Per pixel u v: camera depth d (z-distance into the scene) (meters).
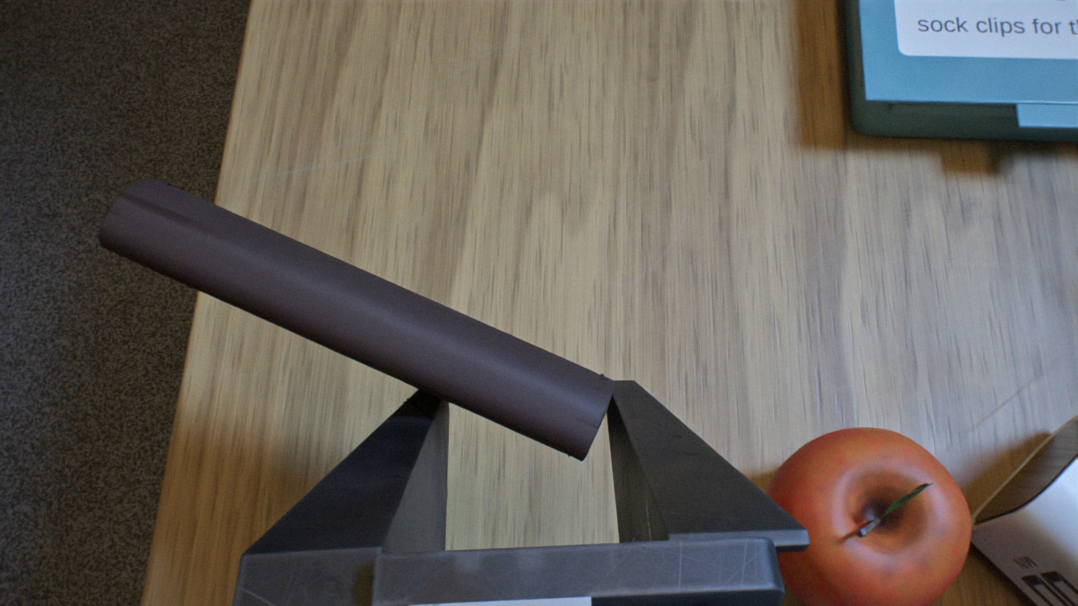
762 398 0.333
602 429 0.332
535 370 0.180
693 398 0.335
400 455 0.163
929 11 0.351
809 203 0.361
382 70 0.395
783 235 0.356
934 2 0.352
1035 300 0.341
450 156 0.377
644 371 0.339
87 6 1.358
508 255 0.360
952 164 0.364
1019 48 0.343
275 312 0.180
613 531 0.319
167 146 1.261
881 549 0.260
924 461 0.269
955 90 0.338
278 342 0.351
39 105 1.297
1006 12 0.349
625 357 0.342
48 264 1.204
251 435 0.338
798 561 0.268
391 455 0.163
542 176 0.372
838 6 0.394
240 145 0.385
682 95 0.382
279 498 0.329
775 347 0.340
